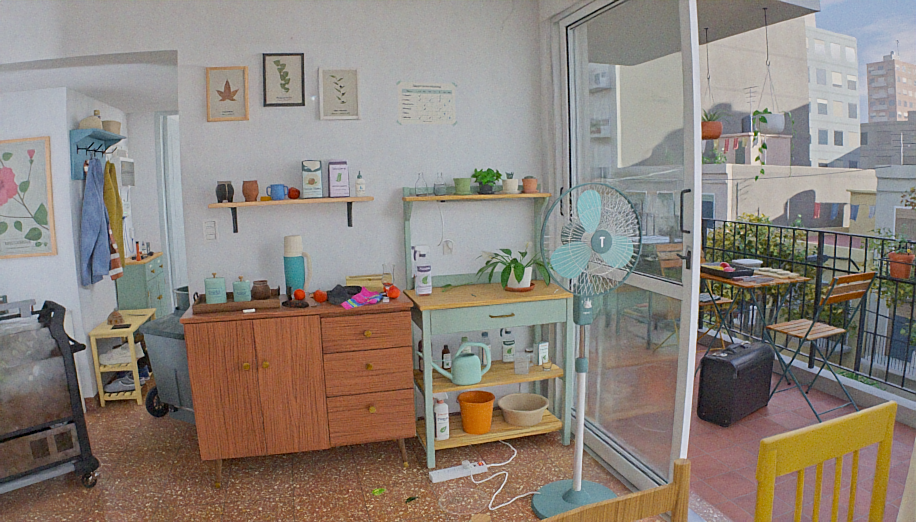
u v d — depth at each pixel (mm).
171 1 2457
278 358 2387
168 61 2717
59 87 2988
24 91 2927
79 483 2365
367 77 2759
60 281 3127
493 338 3108
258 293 2450
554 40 2876
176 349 2965
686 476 874
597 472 2538
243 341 2338
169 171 4618
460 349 2722
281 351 2387
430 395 2601
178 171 5007
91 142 3438
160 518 2146
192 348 2283
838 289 2710
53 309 2330
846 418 977
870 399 2891
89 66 2599
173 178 4770
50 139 3012
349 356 2469
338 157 2771
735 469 2444
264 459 2727
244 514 2223
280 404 2412
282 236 2745
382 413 2541
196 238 2634
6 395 2054
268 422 2406
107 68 2698
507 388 3169
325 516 2231
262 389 2383
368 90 2769
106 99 3598
